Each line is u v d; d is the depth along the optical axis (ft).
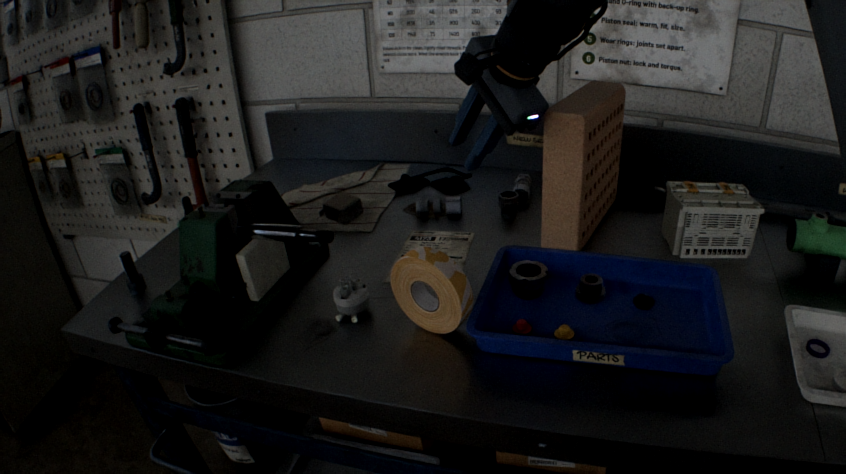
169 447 2.622
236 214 1.979
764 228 2.945
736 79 3.019
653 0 2.801
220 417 2.312
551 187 2.340
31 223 4.330
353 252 2.550
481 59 1.813
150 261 2.451
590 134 2.242
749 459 1.669
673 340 2.090
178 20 2.840
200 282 1.911
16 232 4.107
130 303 2.146
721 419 1.783
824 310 2.183
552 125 2.169
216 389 1.924
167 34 3.067
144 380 2.366
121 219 4.213
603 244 2.691
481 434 1.784
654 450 1.703
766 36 2.827
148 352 1.887
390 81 3.330
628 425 1.751
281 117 3.408
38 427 4.665
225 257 1.934
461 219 2.851
